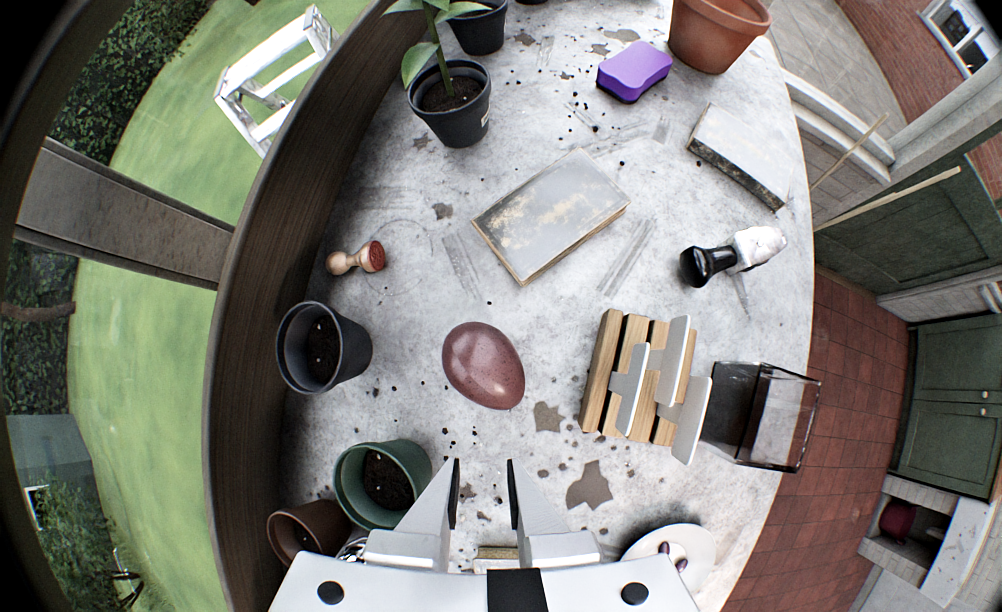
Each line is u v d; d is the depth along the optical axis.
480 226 0.278
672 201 0.291
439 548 0.071
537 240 0.274
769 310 0.274
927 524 0.568
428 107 0.260
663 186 0.294
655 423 0.247
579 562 0.069
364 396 0.295
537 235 0.274
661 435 0.240
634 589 0.052
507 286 0.295
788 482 1.042
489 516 0.276
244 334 0.229
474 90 0.261
